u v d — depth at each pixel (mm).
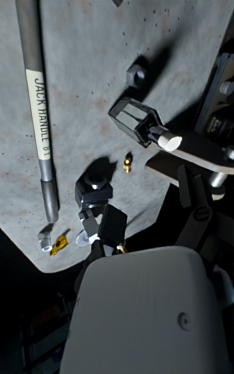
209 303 56
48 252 445
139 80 256
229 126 1328
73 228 436
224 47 1262
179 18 232
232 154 297
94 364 67
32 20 146
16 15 150
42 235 368
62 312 3166
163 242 4535
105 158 337
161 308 62
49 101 214
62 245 408
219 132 1407
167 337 55
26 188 281
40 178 284
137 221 638
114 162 359
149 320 62
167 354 52
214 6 247
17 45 164
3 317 2247
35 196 302
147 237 3418
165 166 417
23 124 215
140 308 68
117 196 451
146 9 203
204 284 60
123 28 204
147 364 54
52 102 217
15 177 257
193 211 87
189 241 79
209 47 293
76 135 268
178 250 74
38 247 406
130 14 198
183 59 281
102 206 443
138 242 3309
